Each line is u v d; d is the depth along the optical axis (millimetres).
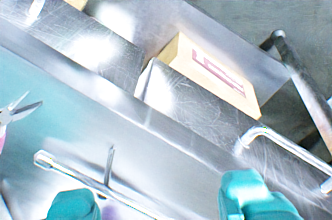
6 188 367
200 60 939
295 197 367
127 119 314
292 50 1074
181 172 332
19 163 350
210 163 330
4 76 308
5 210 368
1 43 298
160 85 435
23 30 331
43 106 317
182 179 336
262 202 175
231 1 1190
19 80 308
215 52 1032
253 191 179
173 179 337
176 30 1016
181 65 879
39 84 307
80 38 416
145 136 319
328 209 428
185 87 469
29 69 302
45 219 185
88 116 316
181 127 350
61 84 305
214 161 336
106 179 337
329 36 1204
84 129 323
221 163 340
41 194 366
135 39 1042
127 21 1021
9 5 387
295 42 1226
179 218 358
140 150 326
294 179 439
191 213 353
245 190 180
